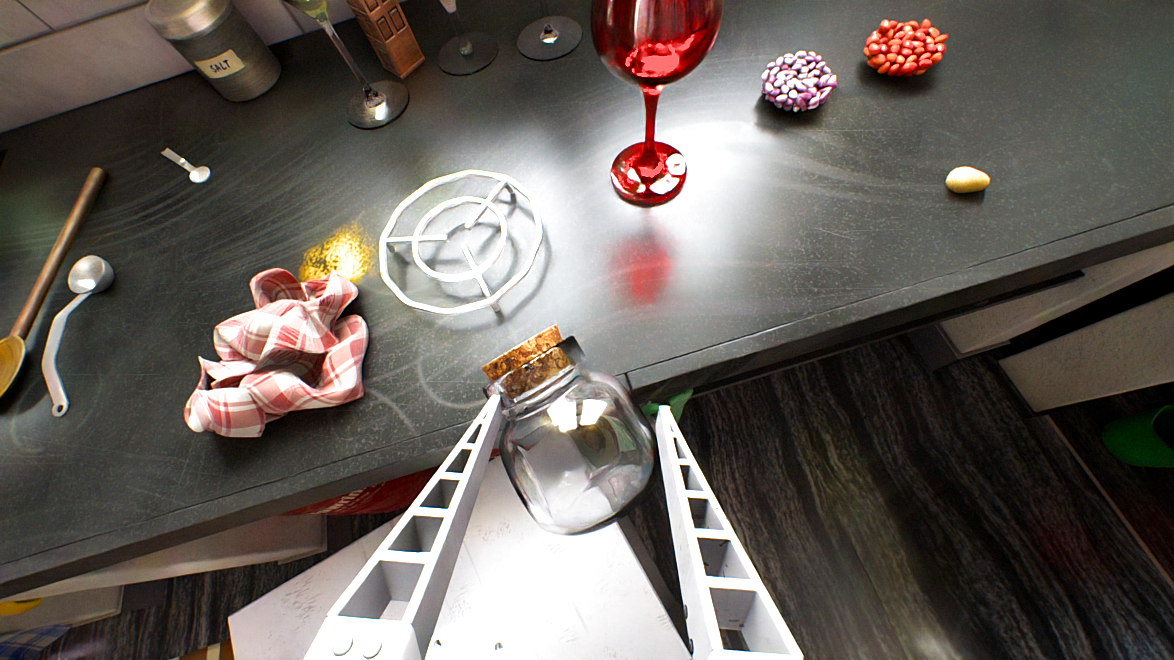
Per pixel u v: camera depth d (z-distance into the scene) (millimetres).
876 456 1022
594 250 383
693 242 372
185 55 482
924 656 872
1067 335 896
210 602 1102
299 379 339
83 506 355
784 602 938
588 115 447
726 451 1072
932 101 395
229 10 476
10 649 894
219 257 441
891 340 1121
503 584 375
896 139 384
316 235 435
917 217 353
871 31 438
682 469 155
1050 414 963
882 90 408
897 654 879
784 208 373
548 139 442
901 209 358
